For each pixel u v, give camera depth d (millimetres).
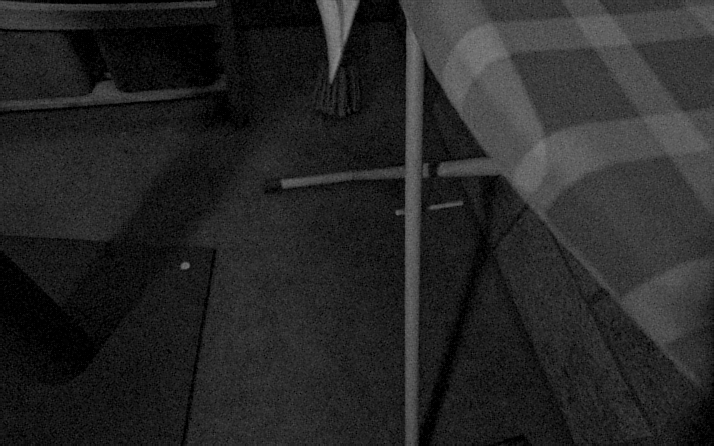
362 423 922
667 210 131
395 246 1129
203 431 879
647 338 739
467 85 165
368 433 914
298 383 944
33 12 883
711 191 136
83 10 898
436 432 932
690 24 176
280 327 995
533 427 961
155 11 931
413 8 189
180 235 1070
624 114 148
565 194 143
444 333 1036
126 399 877
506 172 164
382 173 947
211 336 967
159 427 861
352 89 1240
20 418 842
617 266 139
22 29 940
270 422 902
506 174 165
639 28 172
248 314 1000
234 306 1005
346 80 1204
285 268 1063
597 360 852
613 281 142
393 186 1217
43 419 845
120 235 1051
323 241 1110
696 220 130
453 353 1016
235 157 1197
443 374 990
